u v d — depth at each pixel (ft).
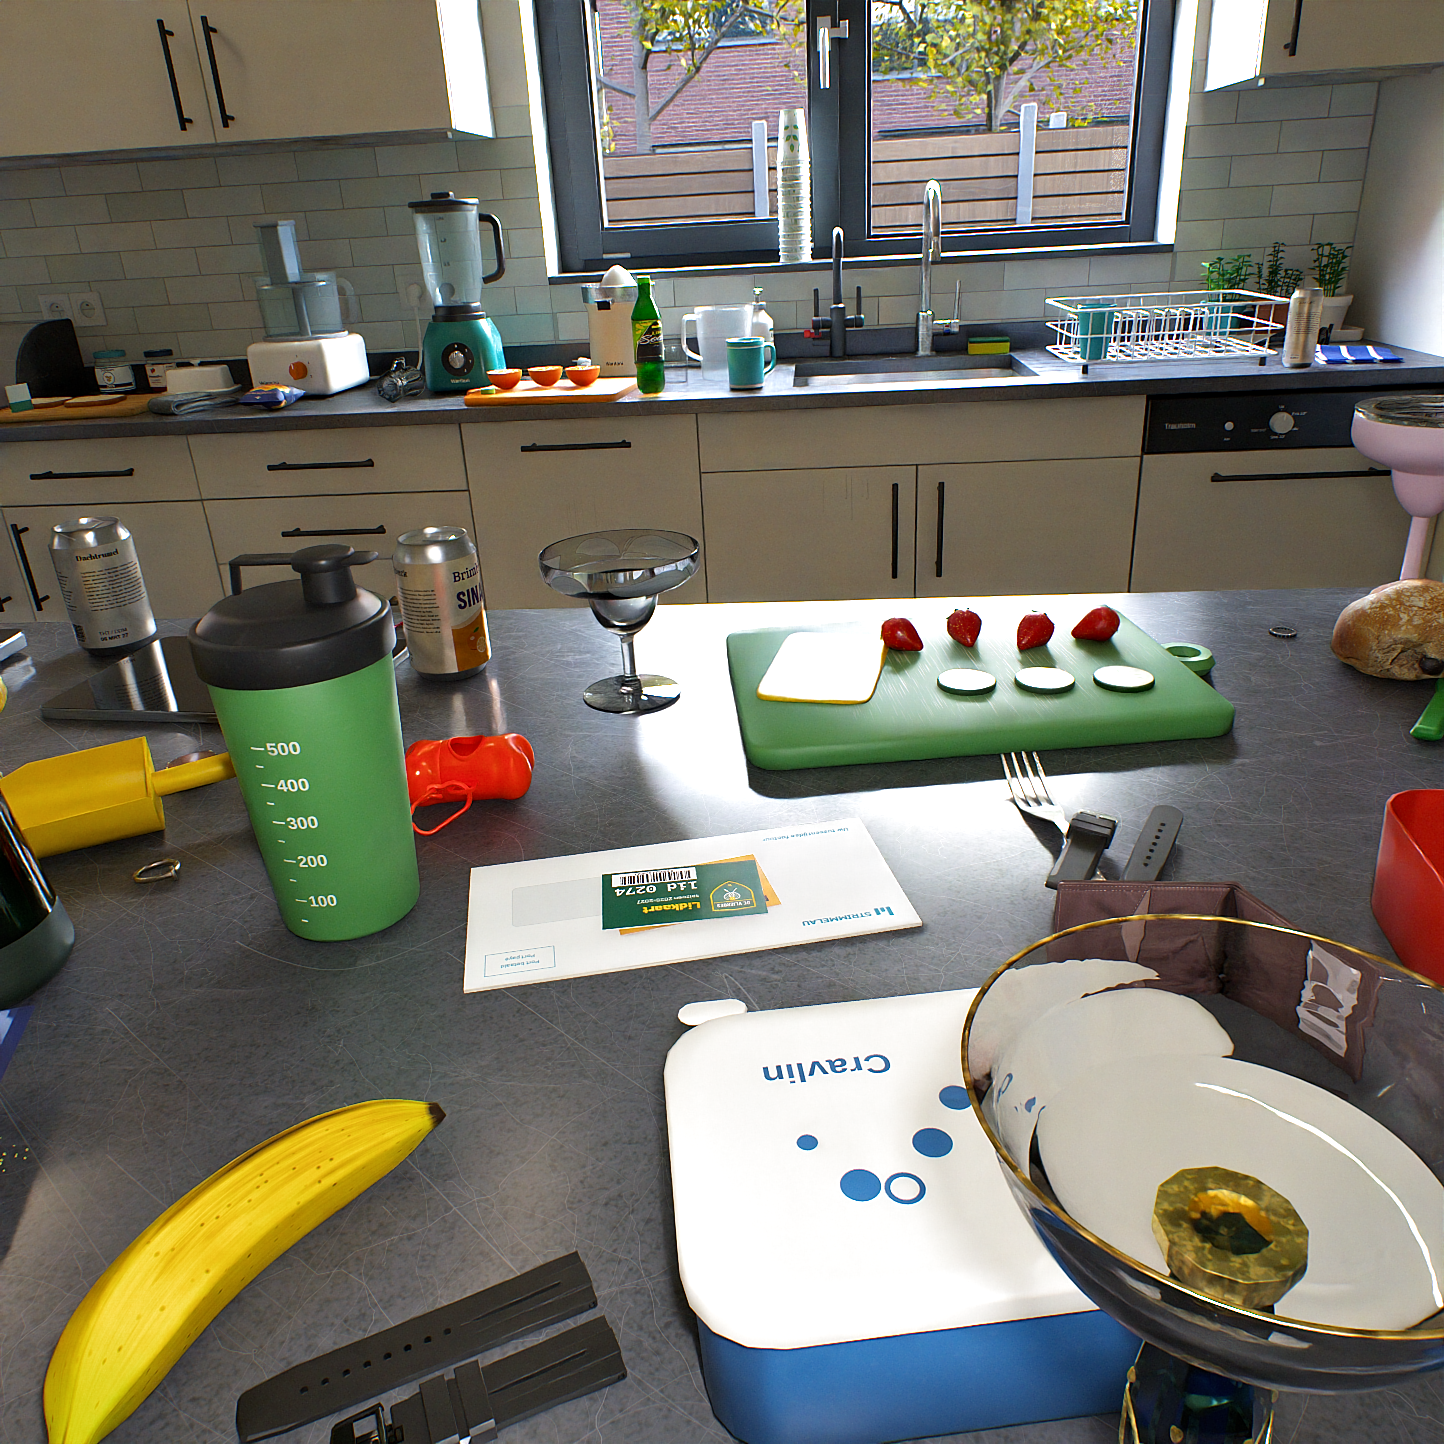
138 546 8.330
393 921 1.953
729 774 2.436
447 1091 1.584
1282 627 3.041
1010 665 2.773
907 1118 1.206
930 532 7.846
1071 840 2.025
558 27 8.919
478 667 3.041
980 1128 1.187
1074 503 7.690
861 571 7.996
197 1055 1.683
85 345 9.709
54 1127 1.560
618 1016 1.714
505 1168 1.449
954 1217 1.085
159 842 2.292
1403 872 1.699
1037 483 7.654
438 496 8.005
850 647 2.920
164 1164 1.486
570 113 9.160
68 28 7.708
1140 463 7.599
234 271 9.368
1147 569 7.837
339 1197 1.374
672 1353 1.201
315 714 1.734
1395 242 8.046
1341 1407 1.110
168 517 8.221
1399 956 1.716
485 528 8.075
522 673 3.052
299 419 7.773
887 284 9.031
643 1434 1.122
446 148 8.869
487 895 2.032
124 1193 1.444
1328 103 8.302
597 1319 1.227
